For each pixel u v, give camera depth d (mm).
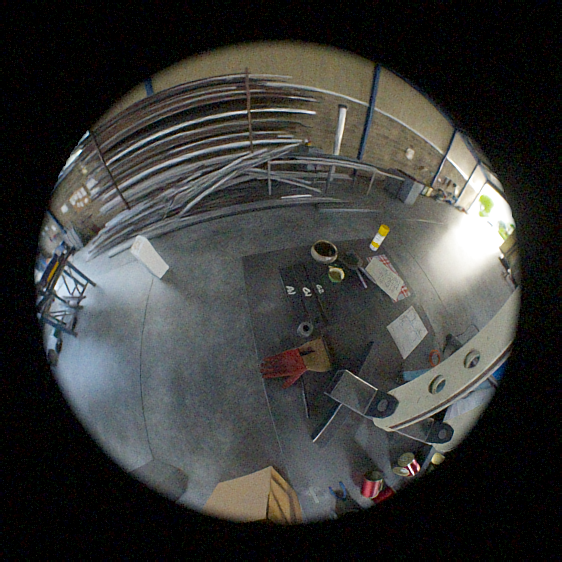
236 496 318
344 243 961
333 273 802
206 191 2368
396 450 267
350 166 2522
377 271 827
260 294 743
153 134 1511
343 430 385
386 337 601
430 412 166
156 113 1139
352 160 2511
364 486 169
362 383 434
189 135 1907
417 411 192
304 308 701
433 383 226
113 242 2204
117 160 1650
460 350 177
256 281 785
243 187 3013
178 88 877
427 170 3766
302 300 724
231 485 450
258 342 612
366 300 719
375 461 261
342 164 2475
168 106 1147
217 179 2399
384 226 783
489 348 90
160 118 1269
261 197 2755
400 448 267
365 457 287
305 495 200
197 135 1990
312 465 301
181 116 1720
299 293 746
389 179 3478
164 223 2400
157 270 1629
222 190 2859
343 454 317
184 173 2639
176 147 2119
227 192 2817
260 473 576
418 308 675
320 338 599
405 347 559
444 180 4224
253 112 2013
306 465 303
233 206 2595
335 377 517
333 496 178
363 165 2543
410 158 3550
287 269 817
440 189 4732
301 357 554
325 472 272
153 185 2505
